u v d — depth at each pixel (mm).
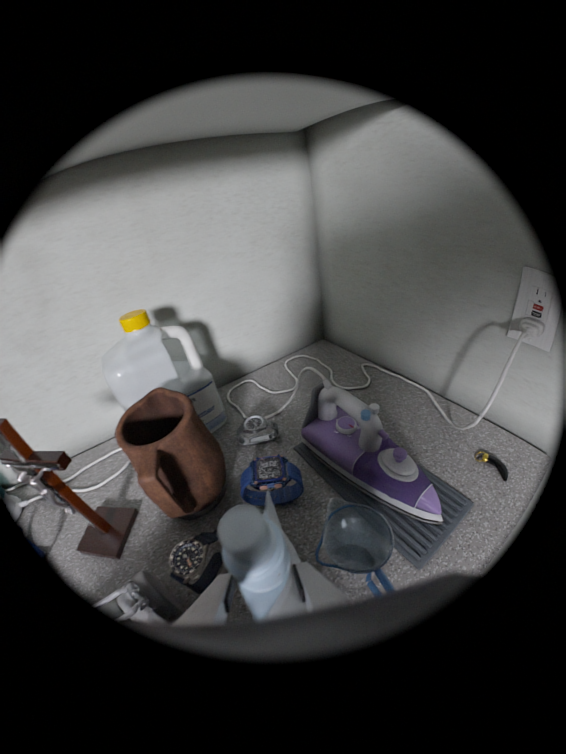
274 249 609
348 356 688
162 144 409
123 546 356
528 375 357
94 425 556
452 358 472
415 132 340
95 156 353
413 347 543
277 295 666
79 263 425
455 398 499
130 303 499
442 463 388
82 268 431
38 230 368
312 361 698
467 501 327
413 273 470
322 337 812
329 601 86
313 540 334
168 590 302
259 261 603
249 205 537
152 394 379
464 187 327
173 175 442
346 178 497
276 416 546
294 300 700
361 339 674
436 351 497
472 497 332
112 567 332
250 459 466
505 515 296
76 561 340
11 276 371
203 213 498
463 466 375
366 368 631
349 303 656
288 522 361
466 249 370
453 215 362
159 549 352
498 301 360
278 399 591
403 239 457
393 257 492
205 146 445
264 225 572
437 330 477
